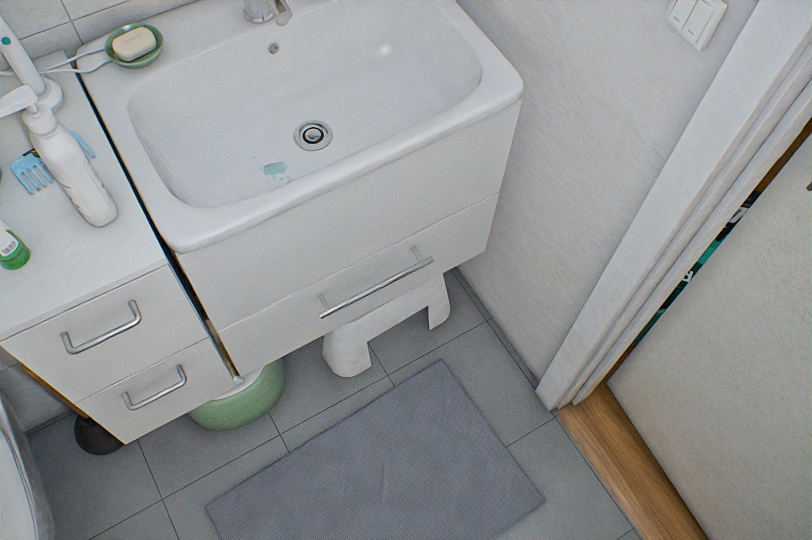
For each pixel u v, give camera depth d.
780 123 0.816
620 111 1.004
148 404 1.251
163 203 0.977
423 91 1.250
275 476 1.635
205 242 0.960
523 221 1.435
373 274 1.343
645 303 1.241
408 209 1.211
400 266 1.378
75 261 0.931
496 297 1.760
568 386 1.583
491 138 1.168
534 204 1.360
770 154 0.860
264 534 1.579
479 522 1.595
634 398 1.649
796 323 1.067
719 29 0.786
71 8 1.070
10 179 0.992
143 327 1.043
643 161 1.009
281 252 1.104
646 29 0.886
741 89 0.765
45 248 0.940
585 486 1.646
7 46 0.952
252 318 1.227
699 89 0.853
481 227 1.435
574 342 1.421
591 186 1.157
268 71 1.211
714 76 0.823
